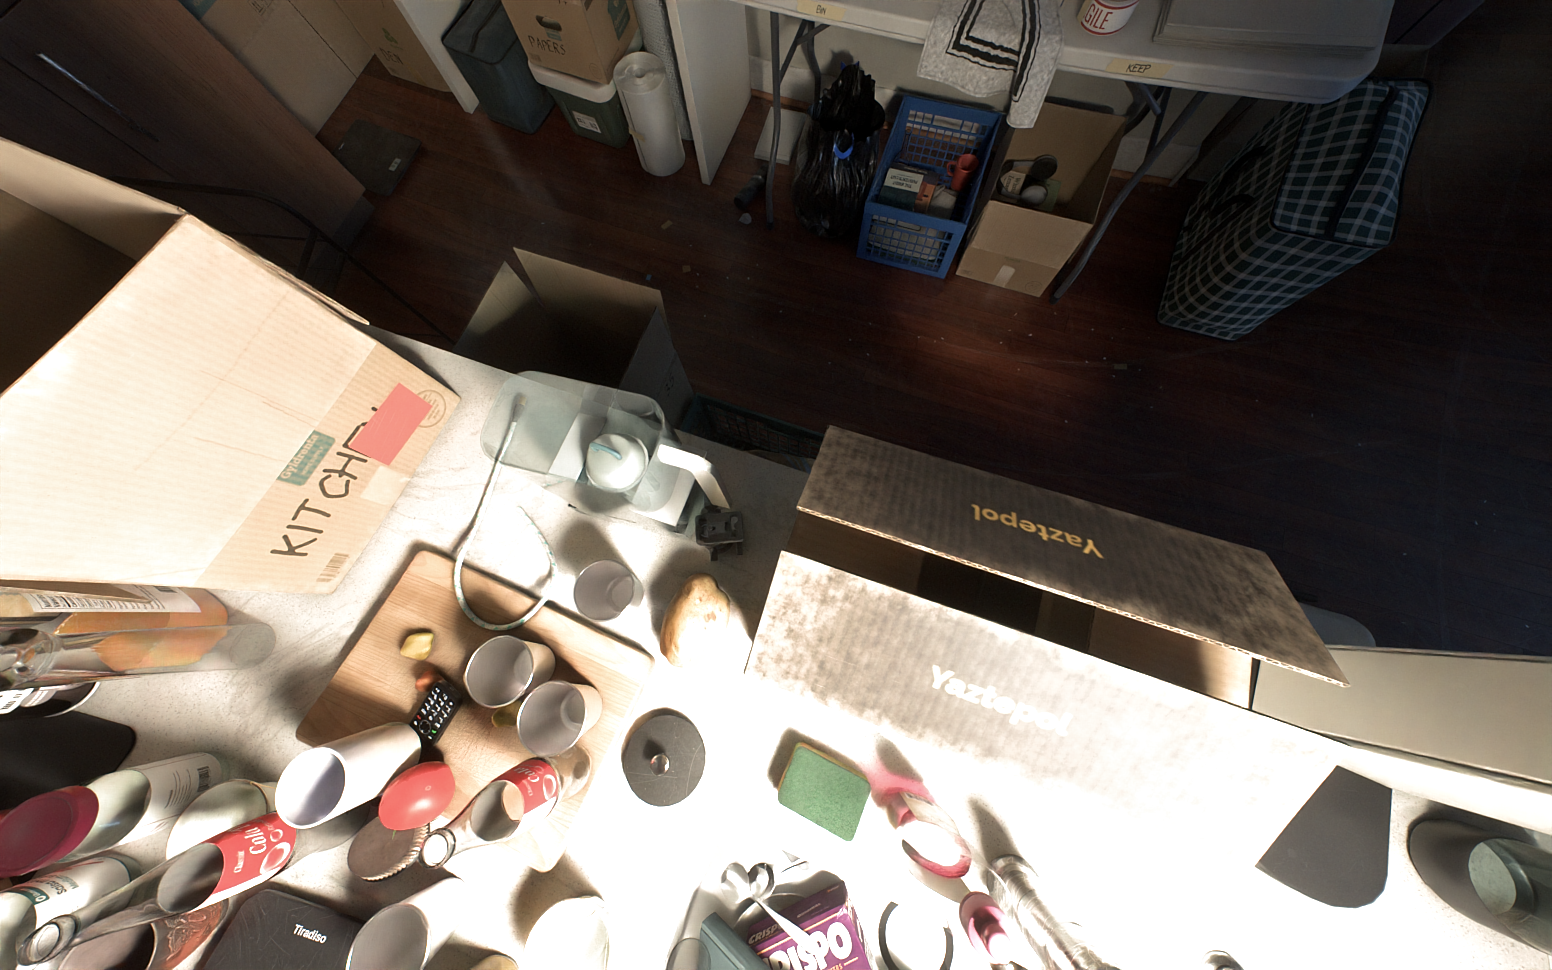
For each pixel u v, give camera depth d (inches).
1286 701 21.04
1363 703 18.71
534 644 22.47
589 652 23.81
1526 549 58.95
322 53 81.55
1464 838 20.44
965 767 22.64
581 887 22.01
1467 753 16.10
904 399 66.88
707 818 22.49
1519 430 62.48
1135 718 12.43
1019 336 68.73
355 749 19.83
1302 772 11.96
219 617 25.33
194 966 22.08
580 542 26.20
